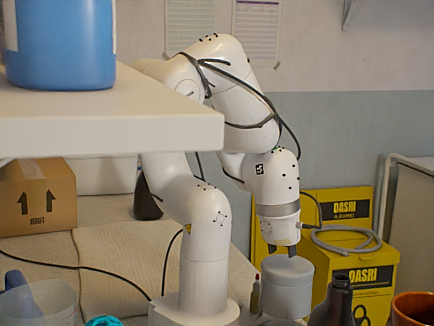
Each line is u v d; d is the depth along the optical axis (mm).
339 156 2685
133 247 1430
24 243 1444
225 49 866
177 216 958
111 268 1311
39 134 320
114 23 431
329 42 2530
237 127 920
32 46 403
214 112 356
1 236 1469
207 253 931
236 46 879
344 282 862
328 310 876
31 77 409
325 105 2598
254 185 1003
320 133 2624
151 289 1220
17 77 416
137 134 338
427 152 2835
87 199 1786
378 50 2616
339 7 2506
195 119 347
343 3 2507
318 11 2479
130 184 1842
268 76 2477
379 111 2694
